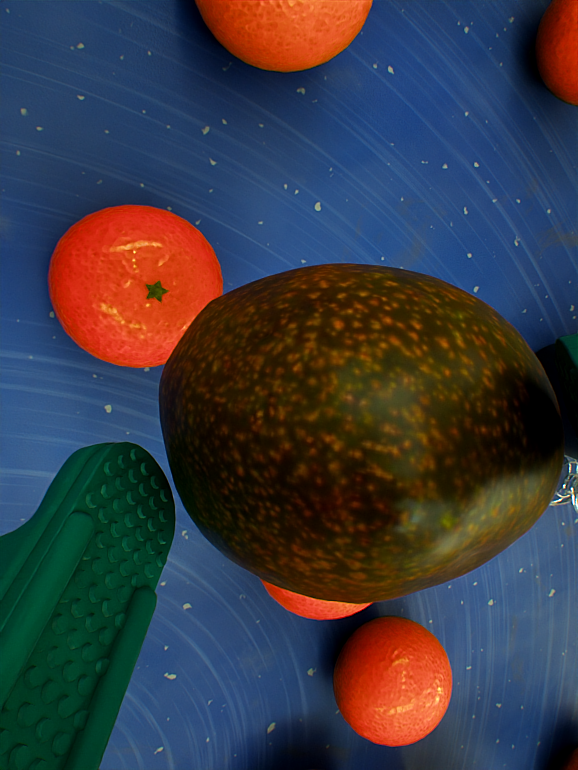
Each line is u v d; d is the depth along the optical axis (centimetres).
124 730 28.7
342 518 9.0
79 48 22.8
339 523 9.1
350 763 35.4
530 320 35.3
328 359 9.4
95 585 10.3
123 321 20.4
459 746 39.2
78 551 9.7
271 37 21.6
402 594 10.7
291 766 33.5
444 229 31.4
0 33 21.6
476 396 9.4
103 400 25.4
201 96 25.0
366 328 9.7
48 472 25.0
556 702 42.7
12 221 22.8
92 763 8.9
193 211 25.6
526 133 32.6
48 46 22.3
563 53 28.8
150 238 20.4
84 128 23.3
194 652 29.6
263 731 32.3
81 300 20.2
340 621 33.2
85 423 25.3
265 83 26.0
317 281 10.9
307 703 33.2
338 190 28.4
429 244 31.2
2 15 21.6
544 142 33.2
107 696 9.6
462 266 32.4
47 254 23.5
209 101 25.1
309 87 26.9
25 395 24.1
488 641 38.7
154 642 28.6
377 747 36.1
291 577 10.3
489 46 30.6
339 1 21.2
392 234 30.1
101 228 20.3
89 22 22.8
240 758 31.9
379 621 32.0
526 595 39.5
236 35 21.9
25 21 21.9
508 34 30.9
